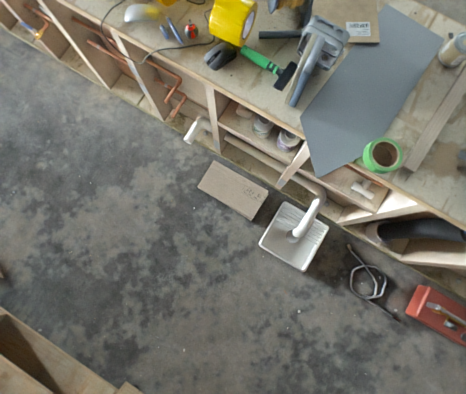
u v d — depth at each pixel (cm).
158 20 102.2
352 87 97.4
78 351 172.4
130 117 197.1
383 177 92.4
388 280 178.6
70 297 177.6
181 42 99.3
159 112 179.1
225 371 170.3
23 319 175.5
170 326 174.6
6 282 179.2
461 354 171.3
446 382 168.8
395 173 92.6
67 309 176.4
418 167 92.9
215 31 93.7
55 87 201.0
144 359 171.6
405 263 176.6
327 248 182.0
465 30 101.1
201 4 101.8
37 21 172.5
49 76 202.5
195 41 100.8
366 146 92.9
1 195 188.4
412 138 94.6
